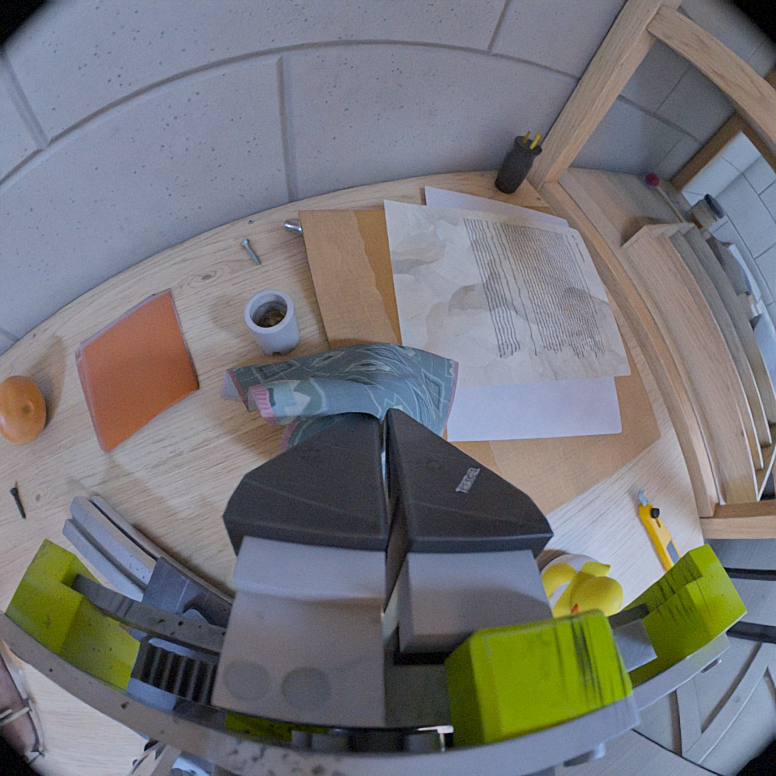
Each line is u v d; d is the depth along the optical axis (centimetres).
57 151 11.0
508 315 30.8
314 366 22.0
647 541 27.3
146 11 6.0
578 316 32.6
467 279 31.2
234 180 25.4
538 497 26.5
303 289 28.8
